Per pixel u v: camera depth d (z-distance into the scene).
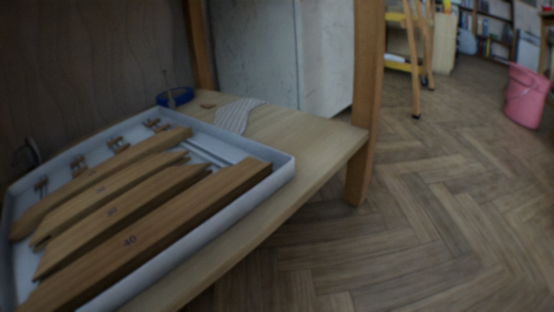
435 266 0.384
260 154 0.380
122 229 0.254
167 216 0.253
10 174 0.411
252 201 0.290
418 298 0.337
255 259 0.460
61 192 0.295
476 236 0.414
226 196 0.283
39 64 0.416
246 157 0.356
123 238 0.224
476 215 0.465
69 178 0.373
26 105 0.418
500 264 0.331
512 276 0.294
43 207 0.263
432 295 0.333
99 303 0.160
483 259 0.359
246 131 0.477
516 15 2.126
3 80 0.334
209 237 0.252
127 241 0.221
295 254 0.464
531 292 0.235
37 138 0.471
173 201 0.274
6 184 0.370
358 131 0.447
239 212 0.278
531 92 0.731
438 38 1.510
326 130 0.458
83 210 0.263
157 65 0.714
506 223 0.414
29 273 0.183
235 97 0.656
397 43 1.779
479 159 0.655
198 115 0.570
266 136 0.454
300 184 0.332
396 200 0.559
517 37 2.222
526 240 0.348
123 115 0.679
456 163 0.654
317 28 0.627
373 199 0.572
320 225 0.523
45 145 0.496
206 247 0.251
